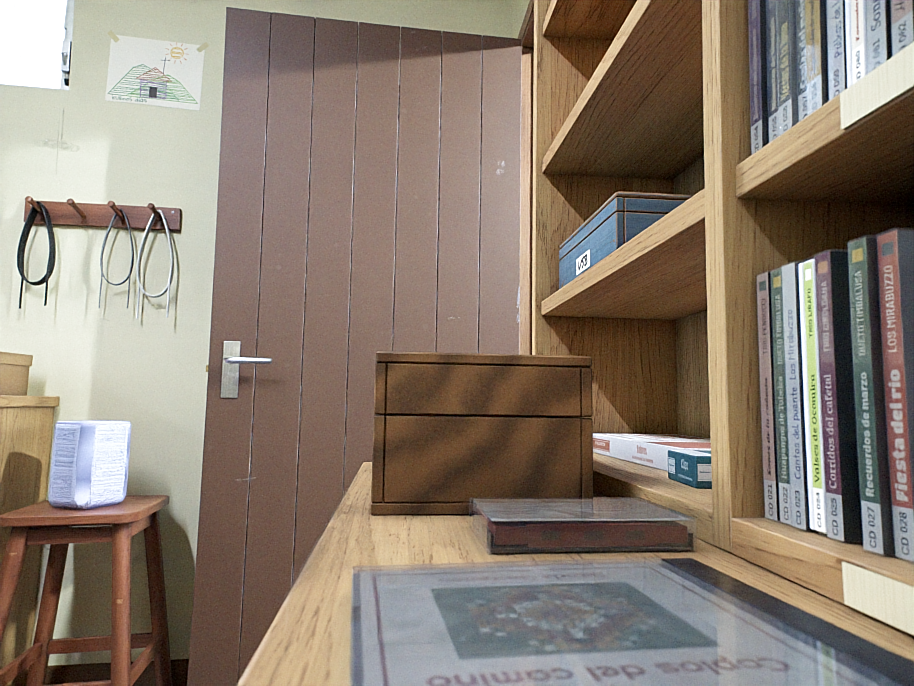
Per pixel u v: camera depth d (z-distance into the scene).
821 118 0.263
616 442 0.643
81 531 1.487
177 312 1.893
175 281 1.901
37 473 1.752
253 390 1.667
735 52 0.335
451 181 1.805
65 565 1.791
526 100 1.913
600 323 0.771
